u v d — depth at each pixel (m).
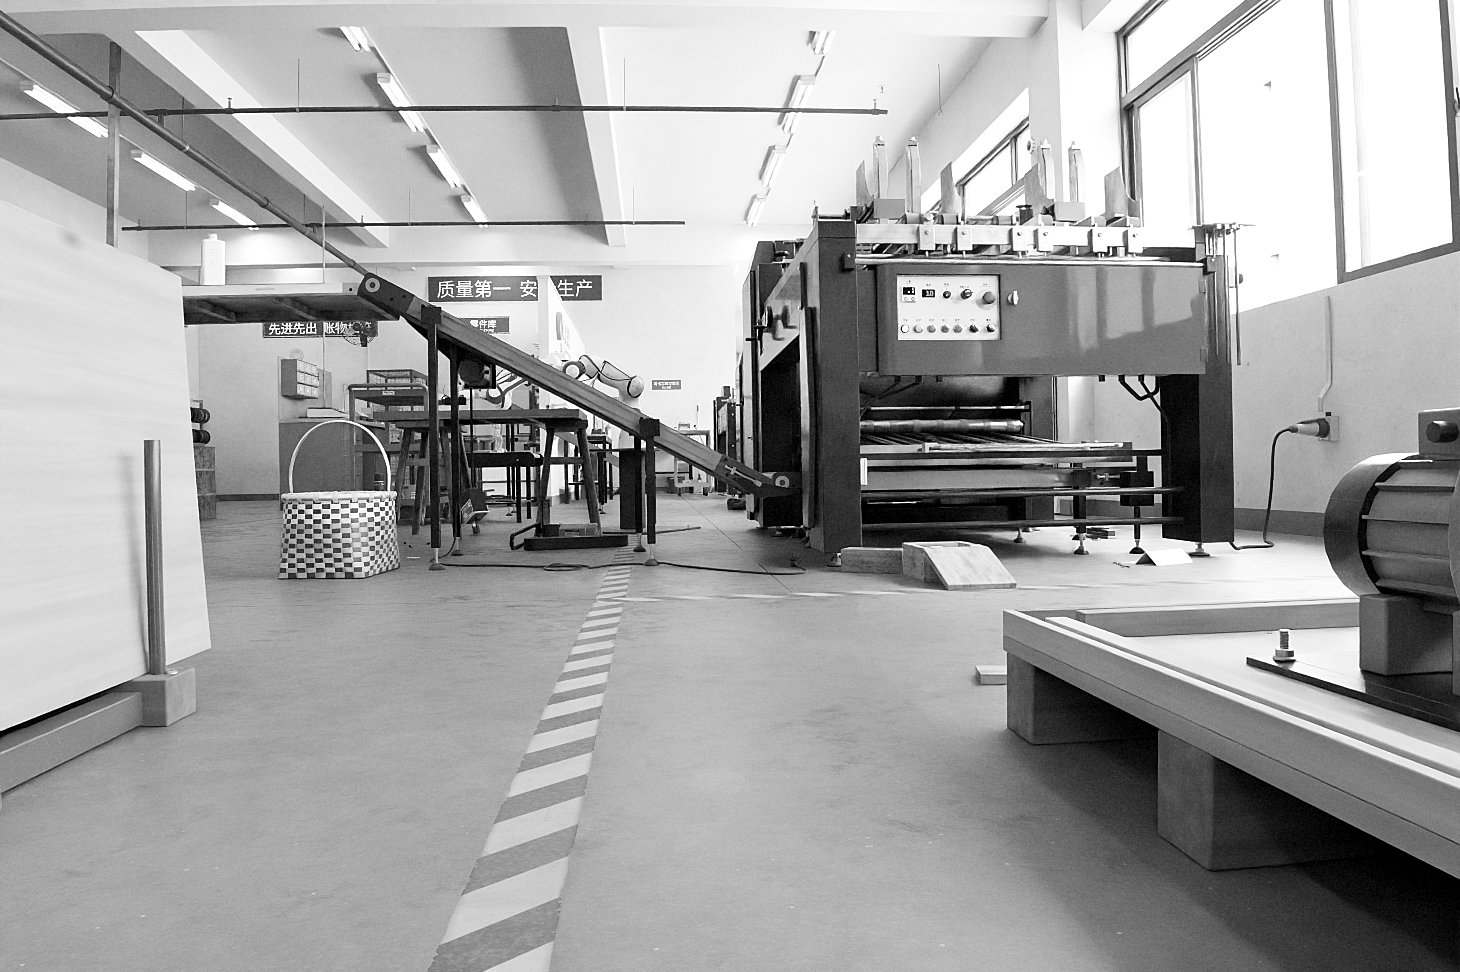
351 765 1.019
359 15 5.846
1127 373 3.029
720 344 14.592
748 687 1.376
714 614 2.092
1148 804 0.857
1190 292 3.046
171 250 12.550
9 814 0.854
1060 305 3.012
